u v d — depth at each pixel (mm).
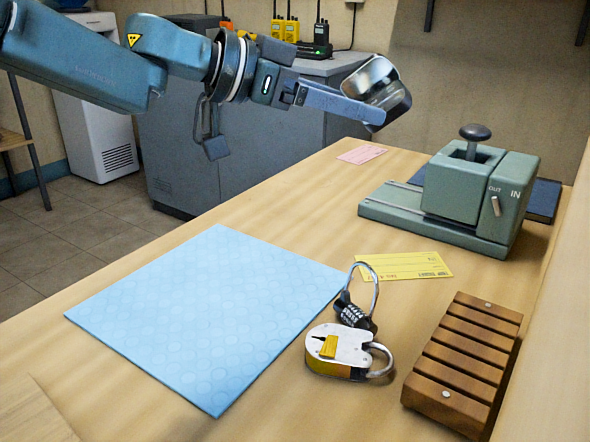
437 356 531
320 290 694
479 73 1688
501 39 1601
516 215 736
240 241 815
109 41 355
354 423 496
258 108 1792
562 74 1538
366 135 1993
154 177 2375
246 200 971
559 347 241
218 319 633
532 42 1551
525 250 812
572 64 1511
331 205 957
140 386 535
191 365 558
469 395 487
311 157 1200
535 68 1577
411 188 957
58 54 320
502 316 595
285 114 1729
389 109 486
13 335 604
